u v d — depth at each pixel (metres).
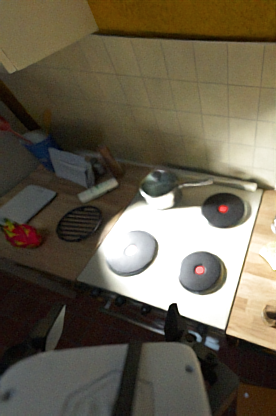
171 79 0.677
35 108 0.977
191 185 0.867
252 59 0.569
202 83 0.658
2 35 0.445
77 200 0.952
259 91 0.626
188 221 0.850
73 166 0.941
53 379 0.103
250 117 0.698
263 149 0.782
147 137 0.908
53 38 0.531
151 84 0.711
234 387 0.146
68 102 0.886
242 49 0.558
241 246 0.774
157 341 1.429
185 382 0.118
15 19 0.459
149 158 1.012
